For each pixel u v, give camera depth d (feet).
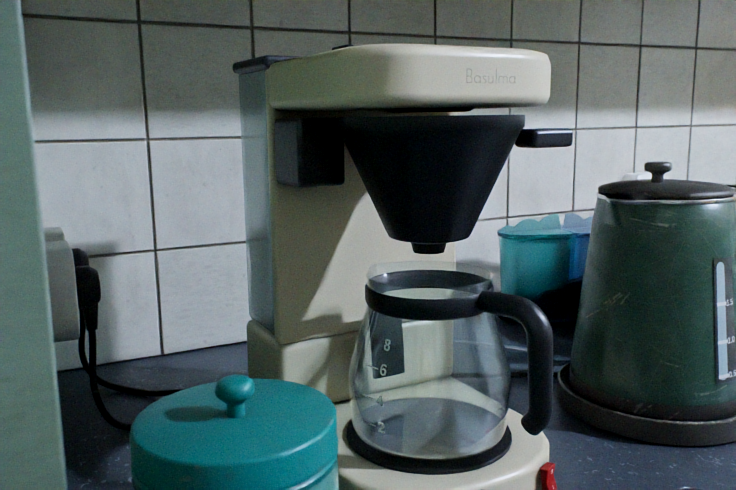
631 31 3.692
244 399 1.138
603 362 2.091
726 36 4.026
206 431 1.102
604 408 2.059
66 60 2.496
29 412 0.787
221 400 1.137
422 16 3.118
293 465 1.042
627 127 3.800
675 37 3.846
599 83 3.647
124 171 2.637
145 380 2.543
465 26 3.225
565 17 3.481
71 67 2.506
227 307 2.901
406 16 3.082
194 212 2.780
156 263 2.756
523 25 3.373
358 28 2.987
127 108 2.611
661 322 1.984
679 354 1.977
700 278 1.963
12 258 0.756
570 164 3.637
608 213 2.056
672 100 3.904
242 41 2.770
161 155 2.690
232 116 2.796
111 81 2.572
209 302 2.863
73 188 2.566
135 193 2.667
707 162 4.111
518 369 2.594
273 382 1.305
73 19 2.499
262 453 1.026
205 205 2.796
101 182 2.606
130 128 2.625
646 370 2.007
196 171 2.760
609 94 3.690
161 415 1.166
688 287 1.964
